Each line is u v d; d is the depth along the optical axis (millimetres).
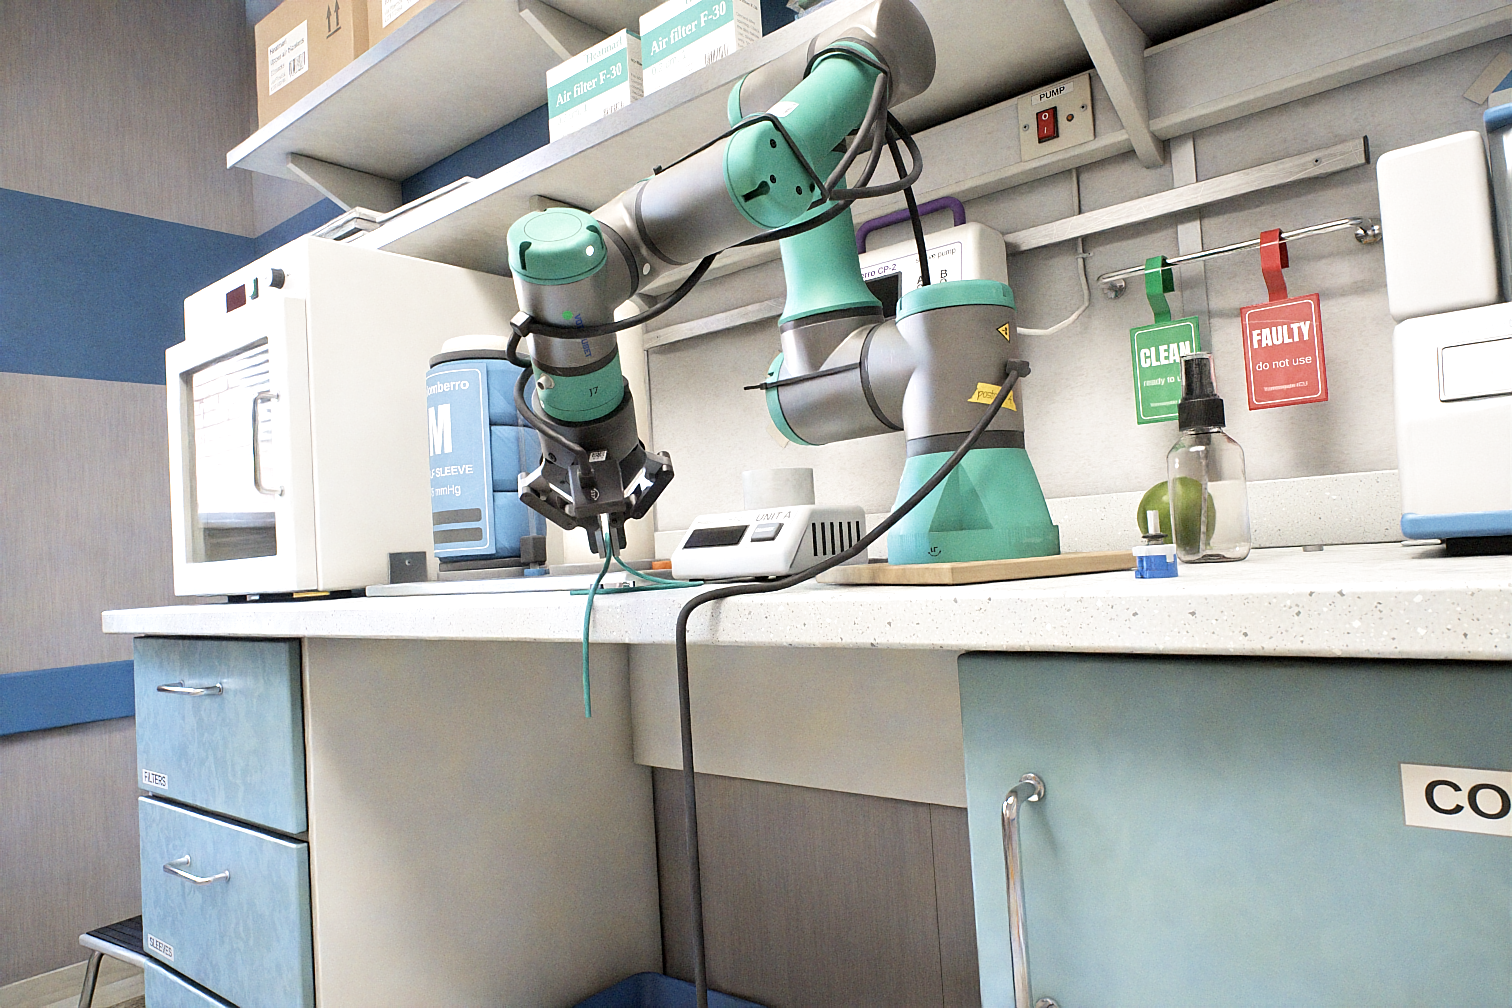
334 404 1334
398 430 1405
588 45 1513
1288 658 489
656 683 1529
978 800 587
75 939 2132
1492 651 404
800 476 989
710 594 673
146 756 1460
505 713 1384
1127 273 1045
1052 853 558
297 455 1293
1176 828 514
